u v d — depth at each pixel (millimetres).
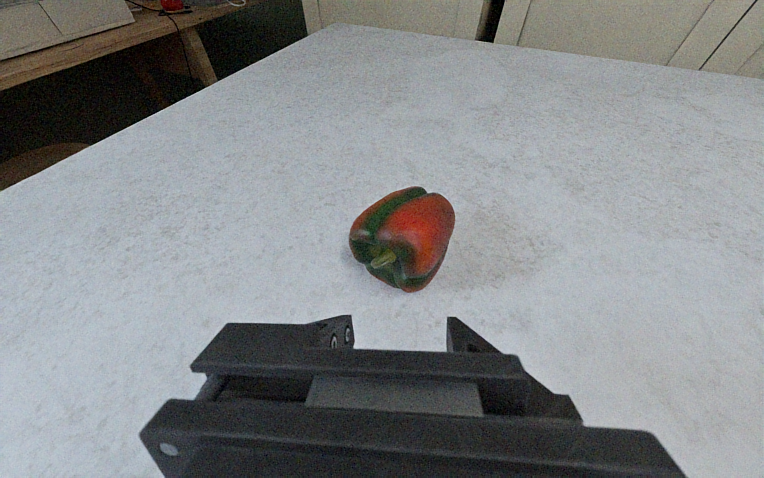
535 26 707
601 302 229
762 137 374
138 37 851
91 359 208
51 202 319
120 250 273
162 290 244
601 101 445
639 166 340
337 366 70
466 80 505
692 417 179
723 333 212
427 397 63
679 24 599
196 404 63
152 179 342
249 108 453
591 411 182
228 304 234
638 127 395
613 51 674
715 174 328
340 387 67
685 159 347
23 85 1070
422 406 61
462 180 330
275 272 254
